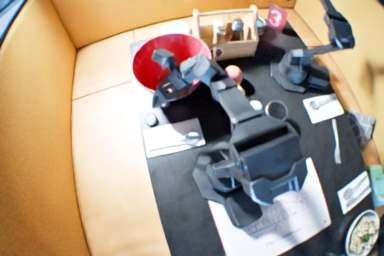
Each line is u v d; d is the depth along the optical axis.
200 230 0.627
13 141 0.530
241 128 0.313
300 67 0.755
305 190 0.659
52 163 0.794
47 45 0.885
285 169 0.273
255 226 0.622
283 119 0.700
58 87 1.004
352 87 1.144
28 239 0.419
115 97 1.194
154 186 0.691
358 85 1.069
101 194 0.965
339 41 0.433
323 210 0.620
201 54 0.493
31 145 0.652
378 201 0.734
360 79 1.030
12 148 0.515
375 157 0.968
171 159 0.729
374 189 0.771
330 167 0.687
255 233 0.611
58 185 0.790
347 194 0.627
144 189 0.979
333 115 0.773
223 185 0.607
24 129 0.620
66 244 0.648
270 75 0.862
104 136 1.097
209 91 0.834
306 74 0.793
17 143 0.554
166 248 0.856
